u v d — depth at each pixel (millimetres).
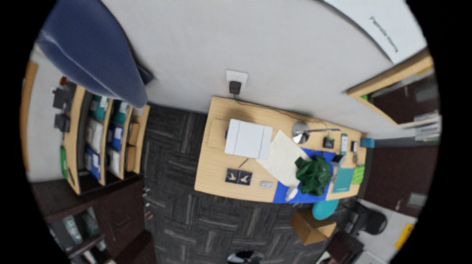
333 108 436
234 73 375
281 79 353
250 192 588
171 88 663
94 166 632
